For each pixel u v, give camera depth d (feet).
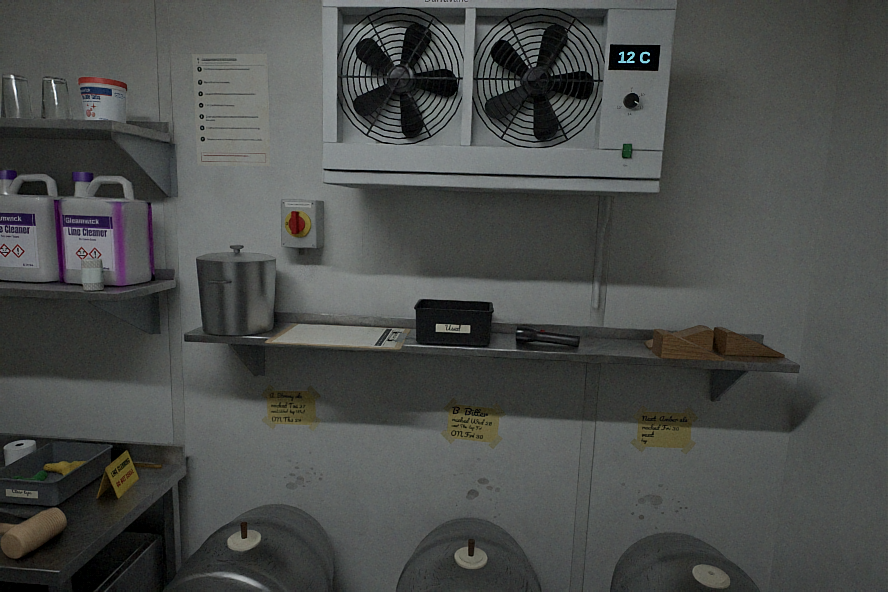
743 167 4.788
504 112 3.897
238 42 4.953
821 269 4.733
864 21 4.324
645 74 3.727
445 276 5.128
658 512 5.315
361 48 3.842
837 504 4.391
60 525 4.158
